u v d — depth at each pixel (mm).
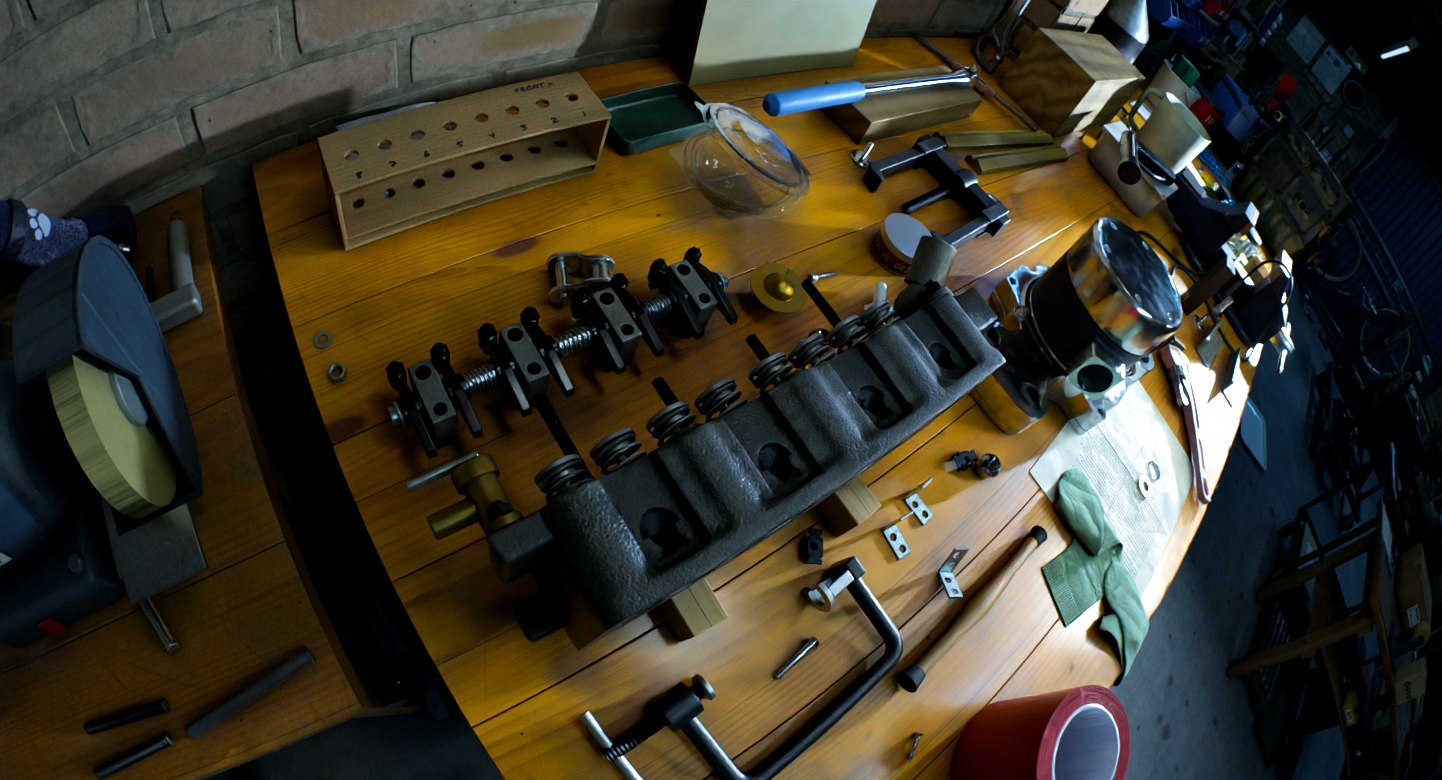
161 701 280
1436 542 971
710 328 548
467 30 556
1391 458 1275
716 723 392
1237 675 1479
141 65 345
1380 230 2738
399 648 1042
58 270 206
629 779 349
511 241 542
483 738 350
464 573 401
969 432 568
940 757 408
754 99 735
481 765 1028
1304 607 1596
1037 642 477
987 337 603
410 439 436
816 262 620
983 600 464
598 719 376
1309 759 1395
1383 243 2729
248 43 411
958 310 403
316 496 1080
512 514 279
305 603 359
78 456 208
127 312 279
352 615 742
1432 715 1003
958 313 402
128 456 246
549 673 384
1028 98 949
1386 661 825
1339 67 2541
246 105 461
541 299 520
